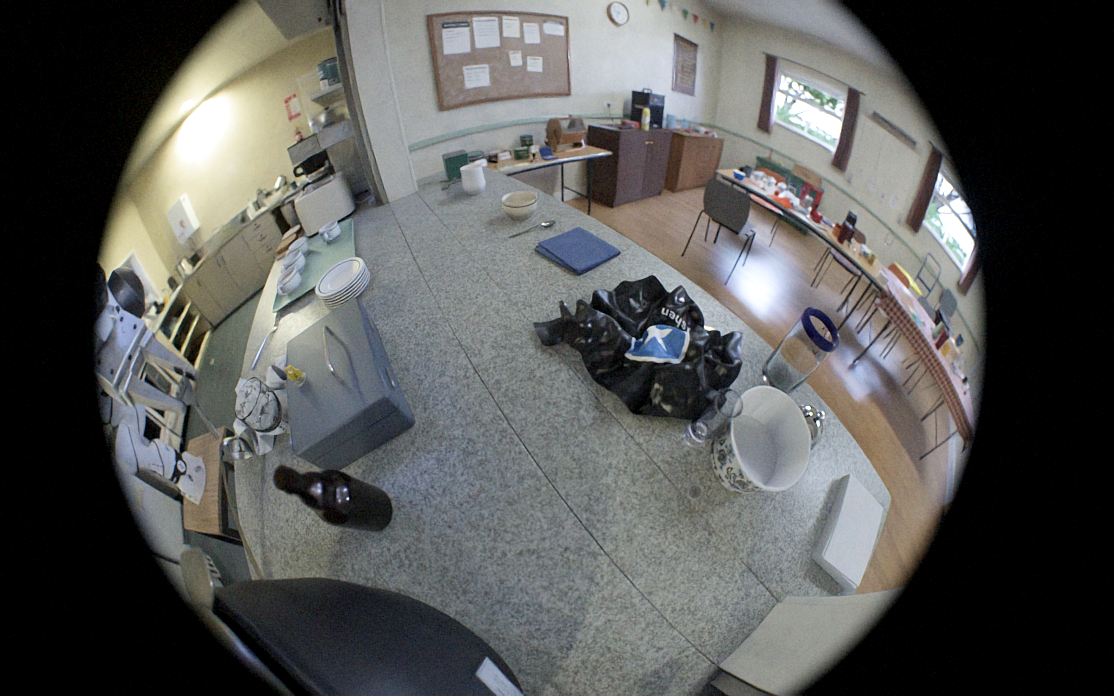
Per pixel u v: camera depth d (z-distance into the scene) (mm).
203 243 1631
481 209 815
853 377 1178
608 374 407
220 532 228
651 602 198
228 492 193
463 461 338
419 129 1592
